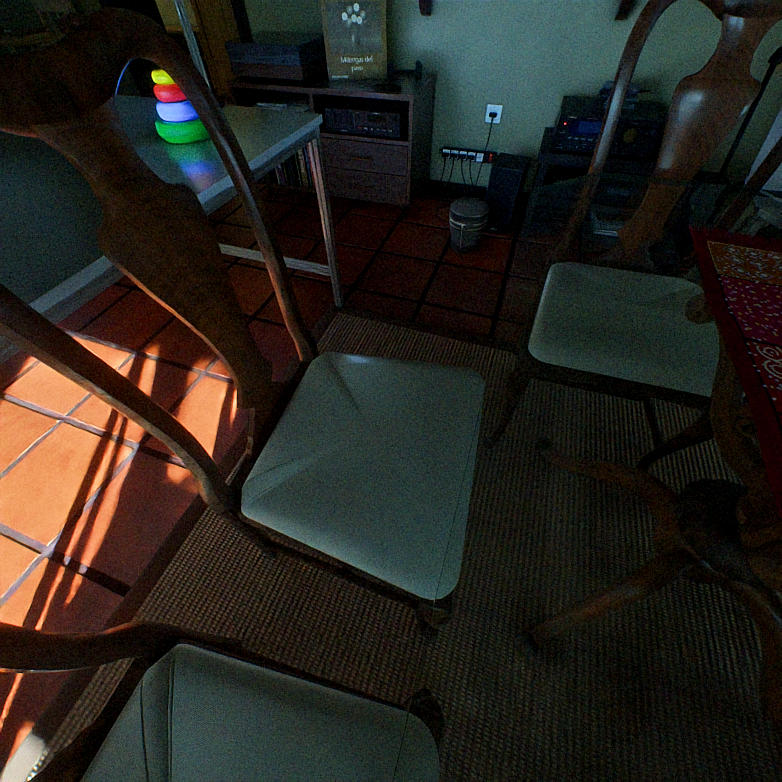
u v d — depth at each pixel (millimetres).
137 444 1256
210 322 512
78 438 1272
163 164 879
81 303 616
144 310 1716
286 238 2116
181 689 451
